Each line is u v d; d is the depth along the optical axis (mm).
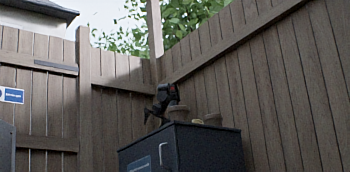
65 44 2744
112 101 2877
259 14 2331
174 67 2967
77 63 2763
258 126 2230
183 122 2027
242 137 2319
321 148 1884
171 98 2711
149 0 3309
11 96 2419
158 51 3154
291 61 2099
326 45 1933
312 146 1927
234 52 2465
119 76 2979
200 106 2665
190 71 2728
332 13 1925
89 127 2619
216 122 2269
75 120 2605
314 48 1989
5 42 2507
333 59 1891
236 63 2439
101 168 2664
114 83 2882
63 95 2615
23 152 2352
